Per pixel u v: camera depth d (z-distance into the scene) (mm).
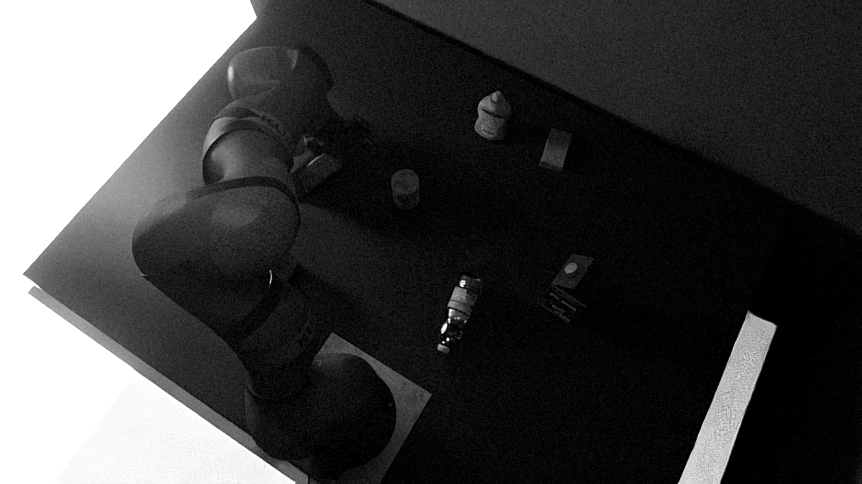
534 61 1743
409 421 1352
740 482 1949
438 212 1568
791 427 1829
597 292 1486
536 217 1565
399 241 1534
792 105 1378
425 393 1376
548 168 1620
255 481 2051
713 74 1427
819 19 1164
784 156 1528
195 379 1392
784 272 1970
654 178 1614
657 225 1559
